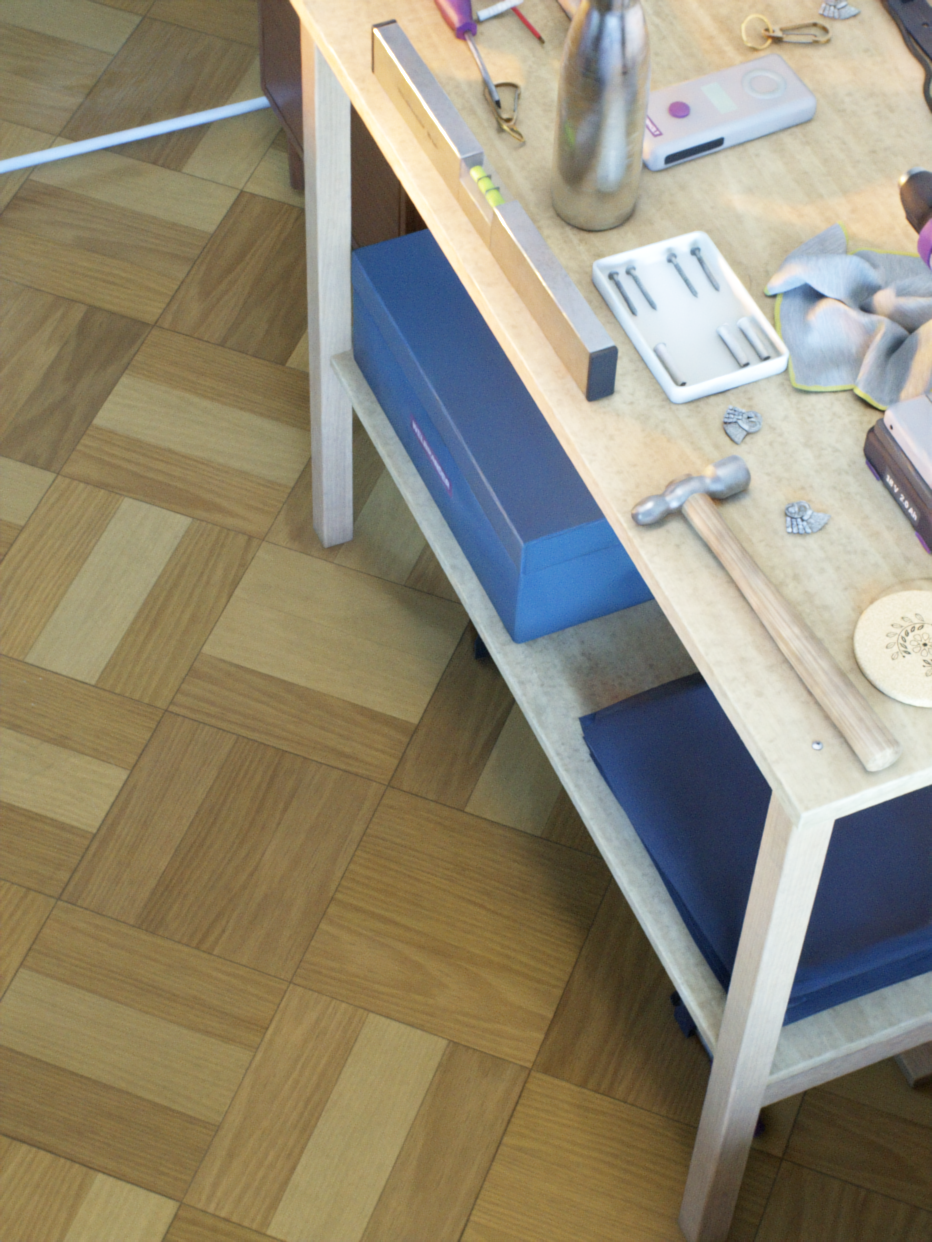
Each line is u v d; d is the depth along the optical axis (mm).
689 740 2343
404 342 2473
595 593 2433
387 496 2952
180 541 2903
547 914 2626
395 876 2648
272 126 3318
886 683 1828
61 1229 2406
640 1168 2461
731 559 1878
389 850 2666
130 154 3278
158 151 3283
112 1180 2437
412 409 2517
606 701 2410
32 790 2697
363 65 2216
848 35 2259
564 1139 2477
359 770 2725
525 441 2399
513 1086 2509
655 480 1945
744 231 2108
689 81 2178
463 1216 2426
